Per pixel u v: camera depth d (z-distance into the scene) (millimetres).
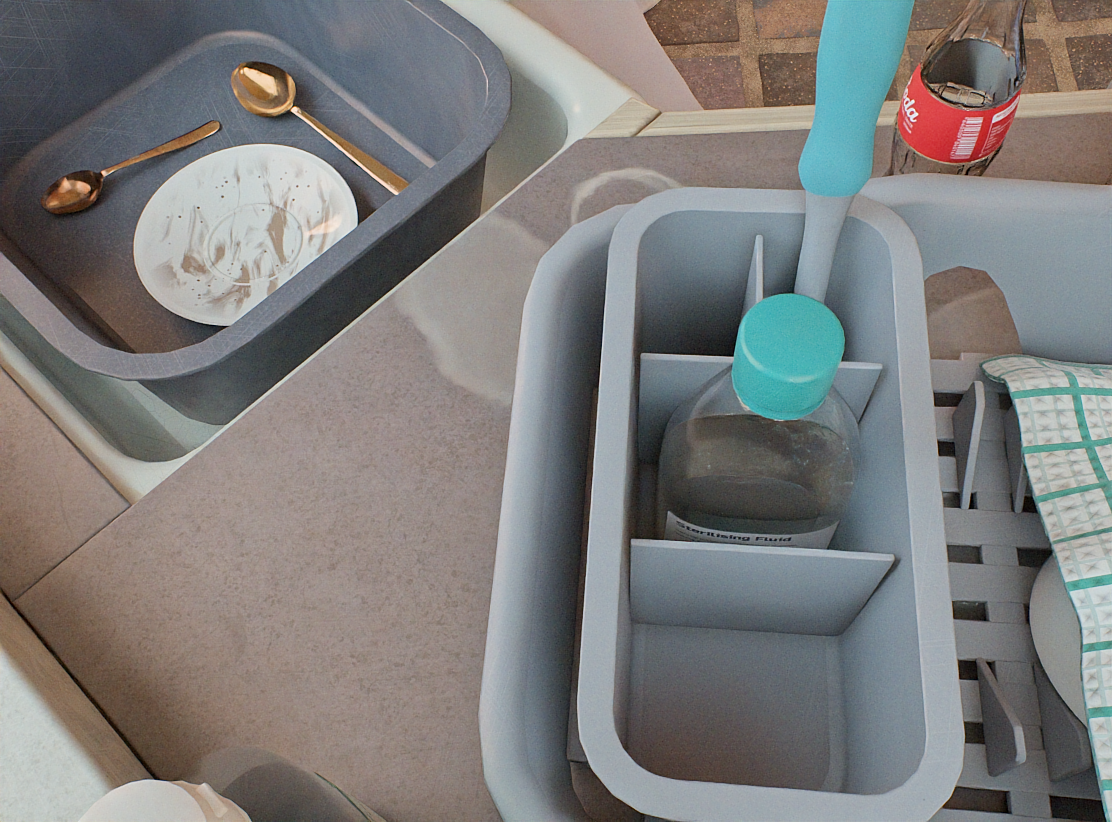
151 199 752
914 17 1958
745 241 474
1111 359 554
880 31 372
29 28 750
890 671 404
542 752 426
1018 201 481
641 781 355
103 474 564
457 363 579
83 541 542
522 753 399
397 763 487
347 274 631
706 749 469
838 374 439
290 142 797
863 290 478
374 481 550
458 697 499
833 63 385
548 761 434
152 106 818
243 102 808
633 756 467
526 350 474
